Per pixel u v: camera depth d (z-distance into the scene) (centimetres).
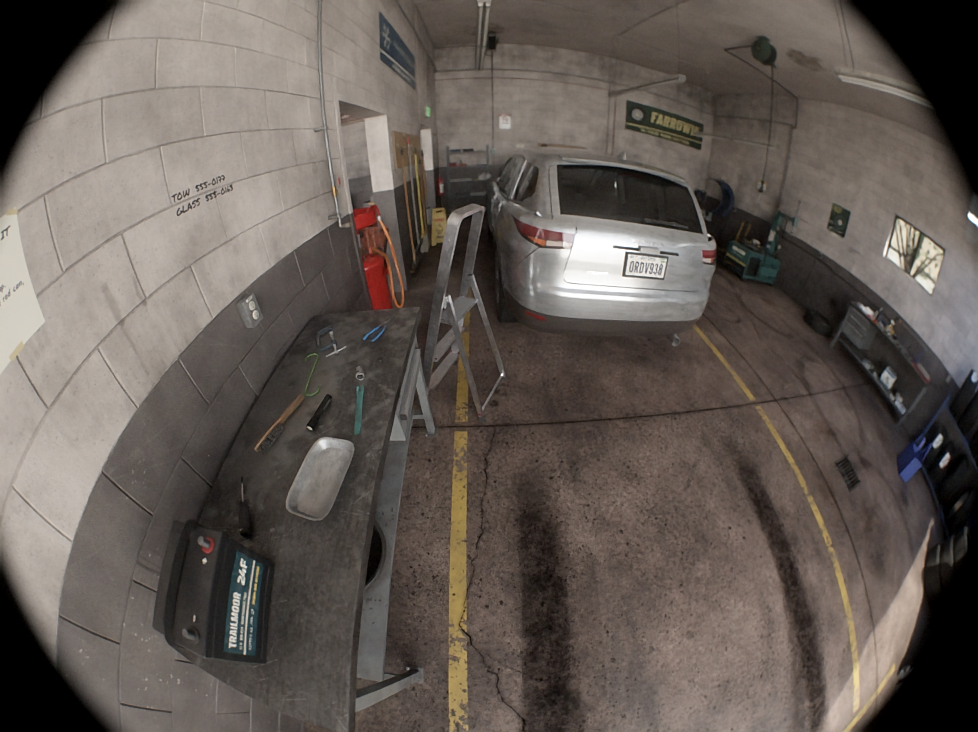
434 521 145.1
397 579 120.2
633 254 162.9
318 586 48.3
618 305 182.9
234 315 81.3
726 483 146.5
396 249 309.6
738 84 277.8
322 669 33.9
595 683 77.2
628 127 510.5
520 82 456.8
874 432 138.3
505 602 112.5
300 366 104.9
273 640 36.1
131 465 35.9
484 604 112.0
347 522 61.0
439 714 69.2
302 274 126.0
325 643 38.6
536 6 219.6
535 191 177.6
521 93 475.5
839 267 249.6
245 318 85.4
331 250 154.3
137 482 36.7
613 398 209.0
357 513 63.0
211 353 70.6
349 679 33.5
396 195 280.7
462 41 374.2
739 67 208.2
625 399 207.7
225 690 31.2
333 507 63.6
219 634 24.5
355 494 66.8
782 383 211.6
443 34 331.6
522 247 180.6
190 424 59.9
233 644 26.2
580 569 122.4
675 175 162.6
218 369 74.0
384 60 174.5
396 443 158.4
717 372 227.2
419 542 135.9
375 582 101.8
